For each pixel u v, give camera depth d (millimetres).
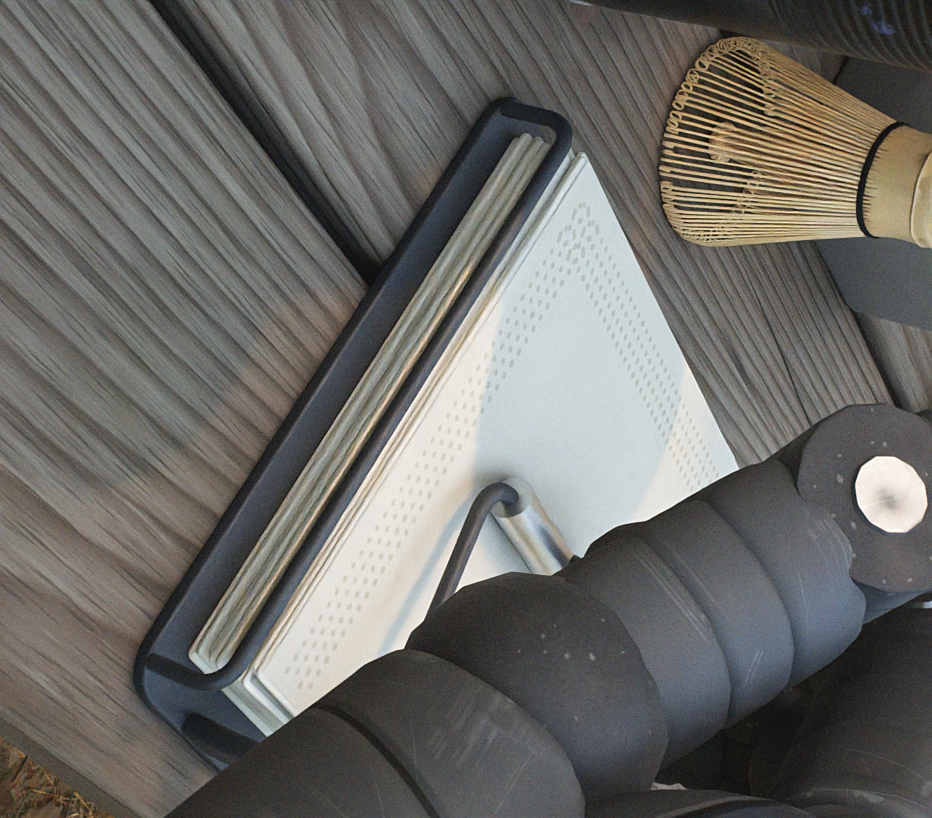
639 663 178
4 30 456
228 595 553
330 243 558
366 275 593
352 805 162
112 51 481
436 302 579
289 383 559
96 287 496
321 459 564
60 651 518
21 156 468
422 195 583
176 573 544
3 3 453
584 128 635
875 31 539
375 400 569
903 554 190
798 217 663
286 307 550
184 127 505
